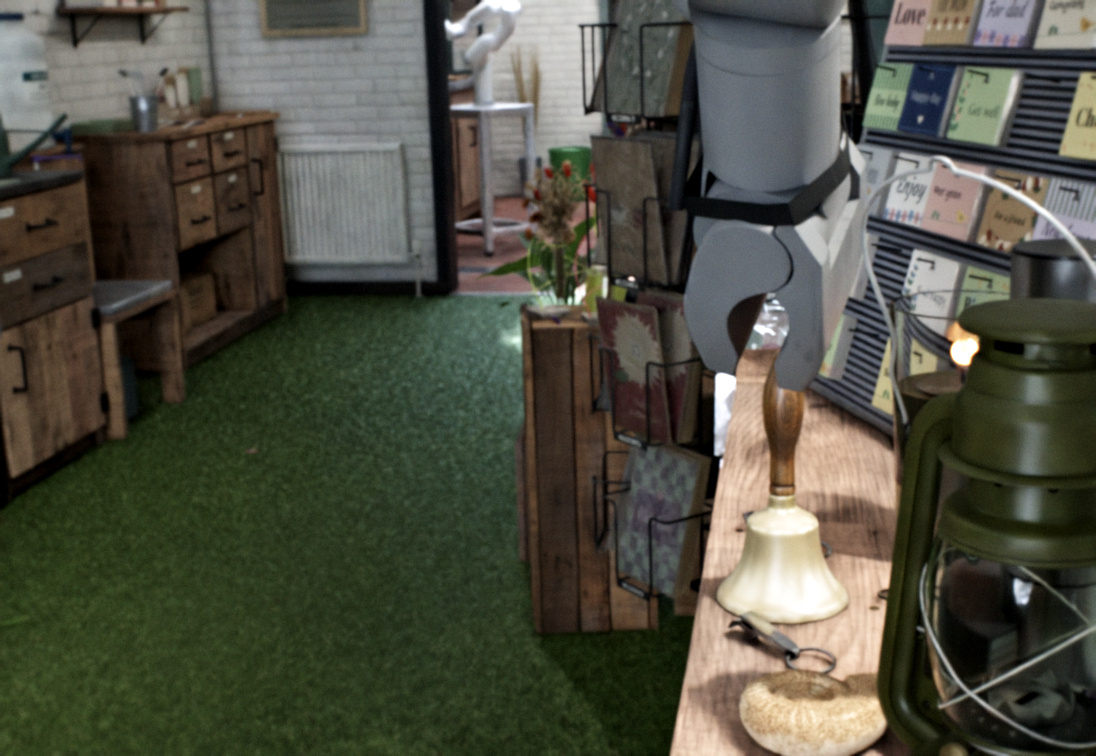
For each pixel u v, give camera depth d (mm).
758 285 709
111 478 4280
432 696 2827
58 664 3015
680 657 2948
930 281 1210
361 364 5572
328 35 6745
